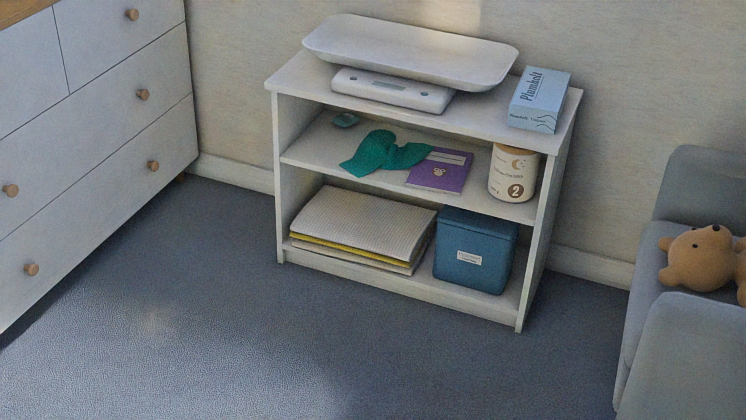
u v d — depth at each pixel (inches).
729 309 59.76
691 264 68.96
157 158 101.90
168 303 92.62
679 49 80.63
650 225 80.17
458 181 86.70
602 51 83.63
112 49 88.31
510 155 81.50
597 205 93.37
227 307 92.45
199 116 108.67
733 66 79.57
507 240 86.60
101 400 80.92
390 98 80.77
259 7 96.16
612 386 84.97
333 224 95.72
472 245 88.48
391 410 81.27
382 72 82.98
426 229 96.06
